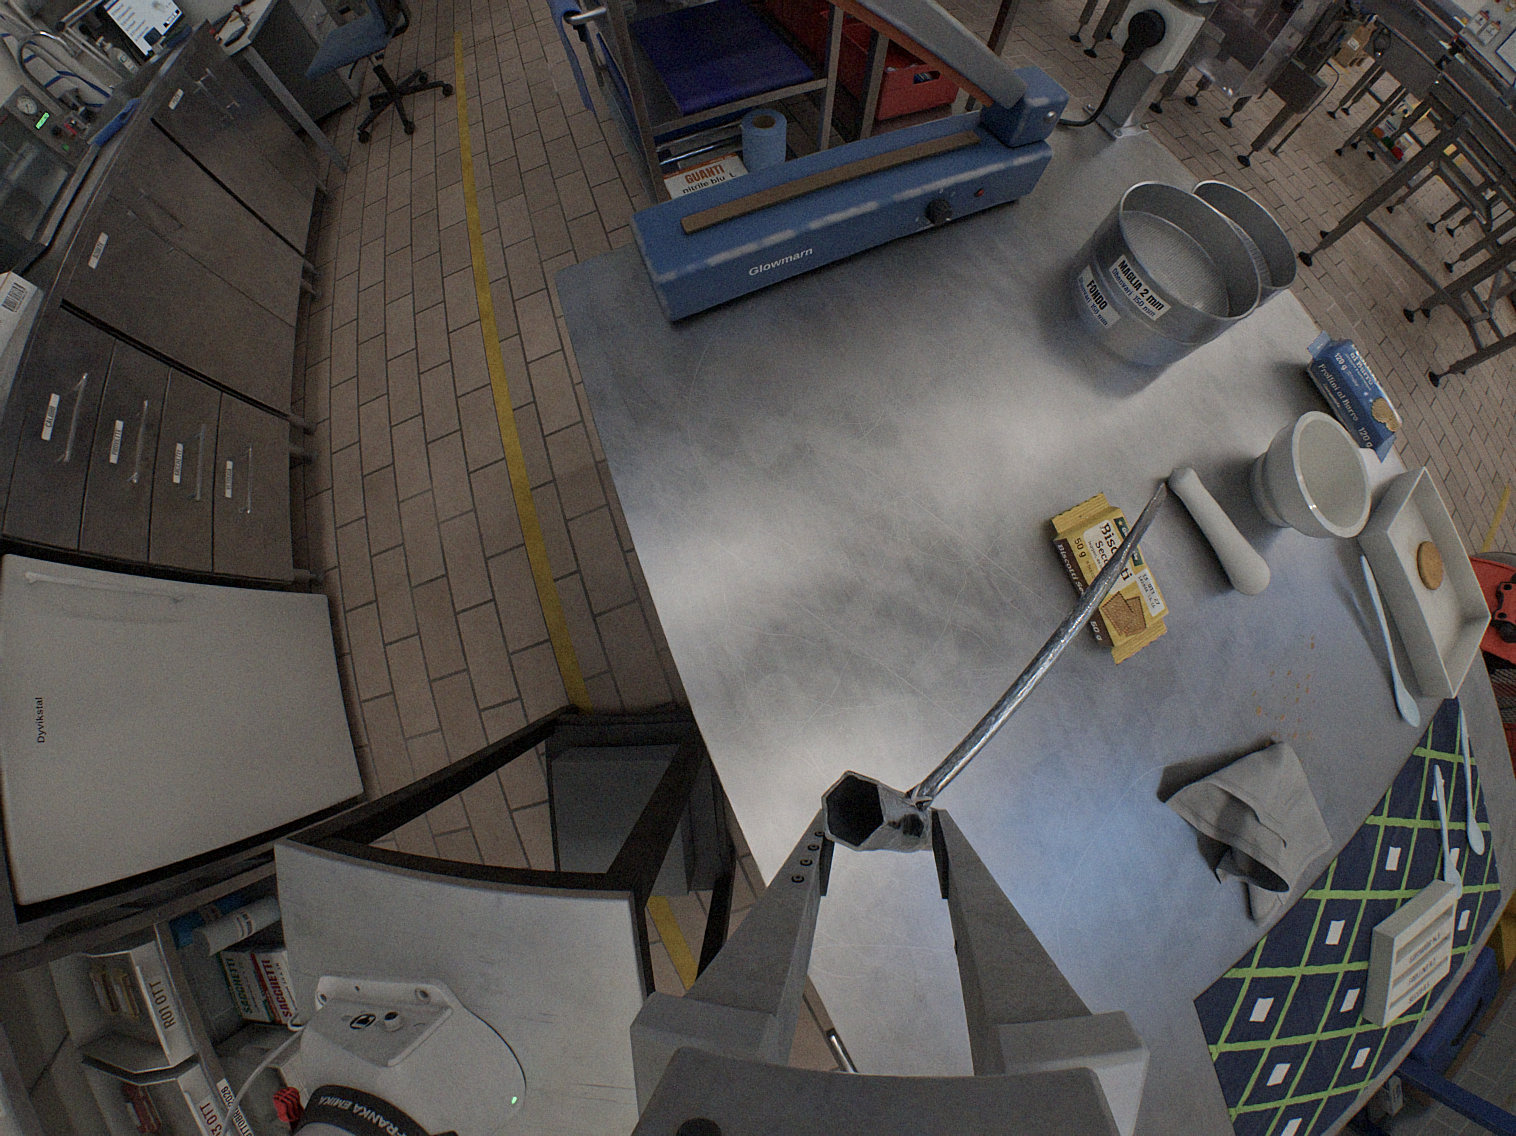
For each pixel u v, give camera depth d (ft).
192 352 2.905
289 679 2.785
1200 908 0.658
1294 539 0.997
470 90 6.690
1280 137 5.772
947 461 1.172
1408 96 7.160
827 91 3.471
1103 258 1.172
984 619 1.016
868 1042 0.635
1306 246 4.785
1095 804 0.818
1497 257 2.729
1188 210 1.173
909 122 4.299
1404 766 0.655
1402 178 3.051
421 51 7.546
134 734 1.492
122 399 2.169
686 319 1.378
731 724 0.961
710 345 1.339
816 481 1.171
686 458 1.212
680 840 2.307
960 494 1.137
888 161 1.272
